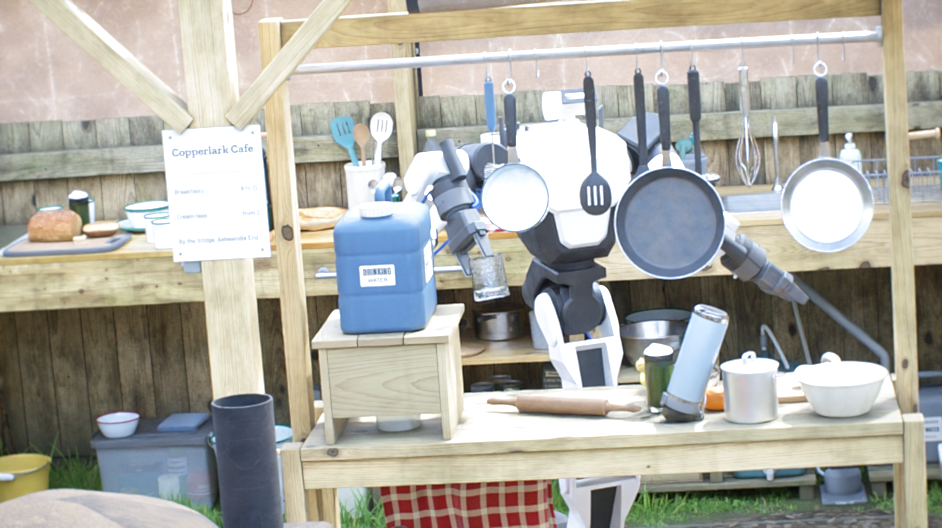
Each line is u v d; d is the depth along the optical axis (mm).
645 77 8189
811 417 5404
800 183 5385
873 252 7526
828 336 8260
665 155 5377
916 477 5339
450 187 5680
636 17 5391
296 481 5470
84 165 8340
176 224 5294
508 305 8006
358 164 8180
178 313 8453
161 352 8483
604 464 5405
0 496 8020
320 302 8398
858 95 8099
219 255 5298
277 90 5470
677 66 8172
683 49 5396
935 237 7499
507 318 7963
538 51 5430
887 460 5345
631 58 8181
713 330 5390
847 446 5348
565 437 5390
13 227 8386
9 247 7898
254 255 5291
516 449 5404
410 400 5426
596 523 6242
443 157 5720
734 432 5352
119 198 8394
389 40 5451
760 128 8107
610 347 6134
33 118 8403
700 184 5398
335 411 5447
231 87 5249
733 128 8115
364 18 5447
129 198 8392
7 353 8537
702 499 7766
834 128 8084
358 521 7850
